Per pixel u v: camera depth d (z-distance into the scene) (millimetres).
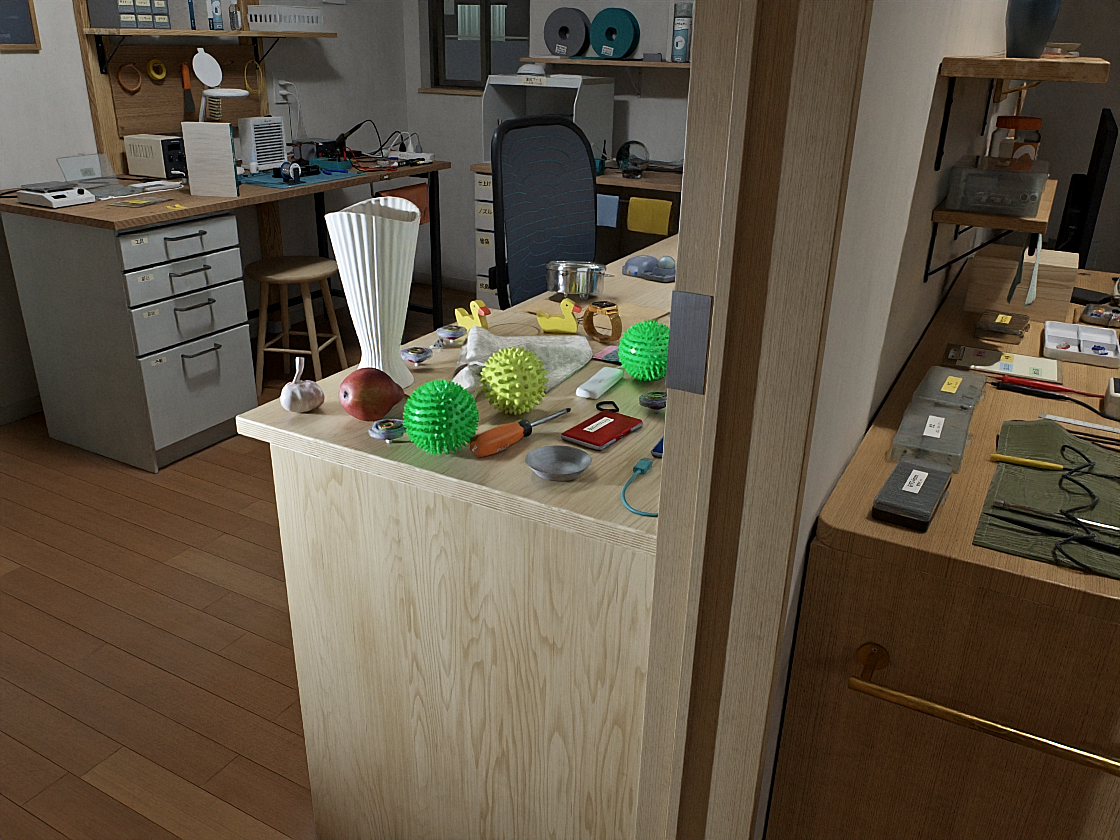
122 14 2854
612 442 1092
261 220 3673
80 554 2209
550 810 1120
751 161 631
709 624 782
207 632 1935
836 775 892
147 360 2497
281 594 2072
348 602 1174
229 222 2649
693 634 781
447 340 1460
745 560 742
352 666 1216
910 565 780
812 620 846
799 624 854
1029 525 792
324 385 1263
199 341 2642
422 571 1085
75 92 2903
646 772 878
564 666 1024
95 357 2570
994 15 1353
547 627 1017
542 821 1134
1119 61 2957
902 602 795
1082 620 725
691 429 726
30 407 2989
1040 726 772
